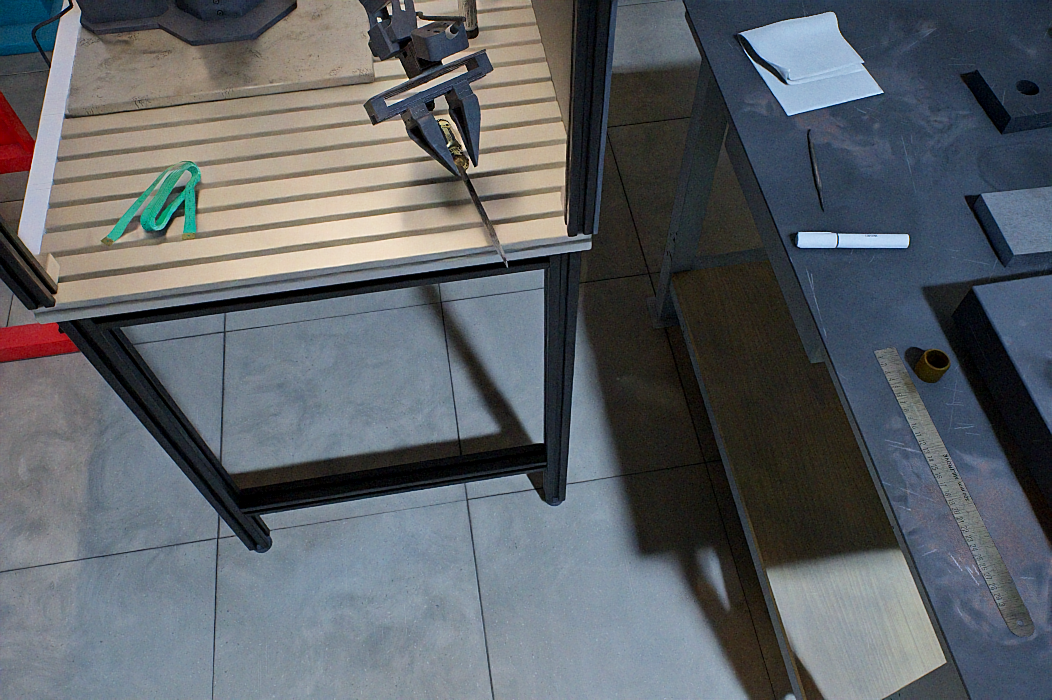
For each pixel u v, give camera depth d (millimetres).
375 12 966
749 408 1647
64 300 976
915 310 1022
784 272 1330
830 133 1180
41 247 1018
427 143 988
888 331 1007
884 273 1052
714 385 1675
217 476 1414
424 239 1018
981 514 886
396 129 1117
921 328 1008
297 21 1211
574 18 783
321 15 1217
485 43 1205
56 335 1919
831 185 1129
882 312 1021
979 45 1274
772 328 1744
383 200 1051
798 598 1453
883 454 923
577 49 790
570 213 980
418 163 1084
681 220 1685
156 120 1130
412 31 890
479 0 1257
